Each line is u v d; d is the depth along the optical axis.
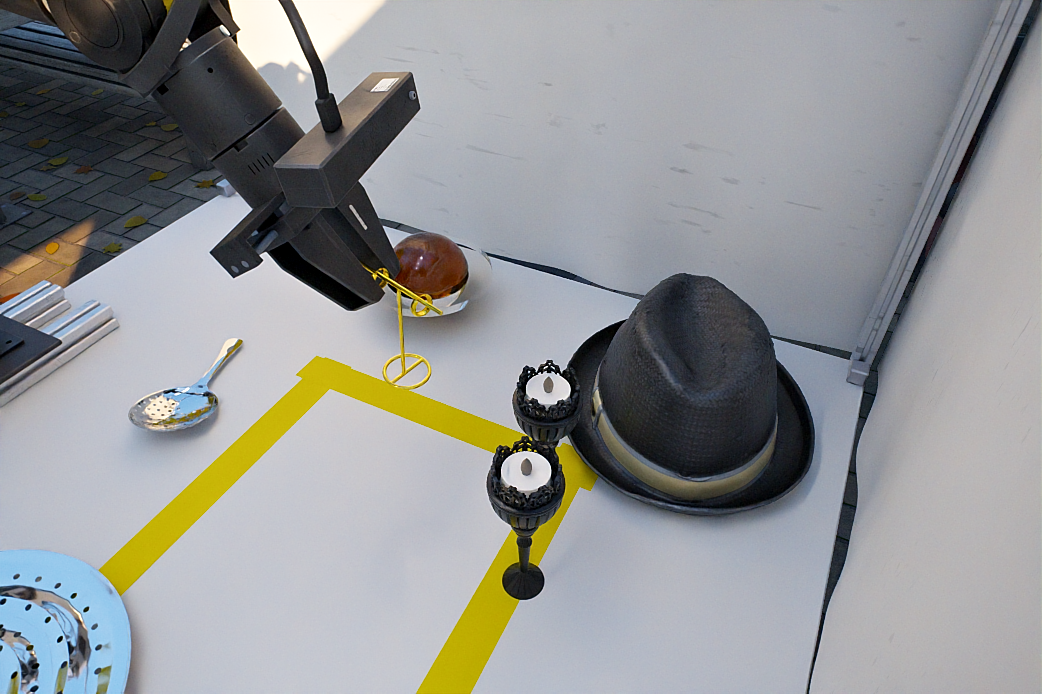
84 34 0.395
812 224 0.724
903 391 0.584
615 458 0.673
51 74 2.898
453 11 0.770
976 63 0.566
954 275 0.523
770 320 0.812
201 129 0.421
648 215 0.807
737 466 0.632
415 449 0.687
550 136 0.808
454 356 0.789
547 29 0.734
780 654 0.540
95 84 2.818
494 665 0.531
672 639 0.547
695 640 0.547
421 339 0.810
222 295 0.867
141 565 0.589
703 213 0.780
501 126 0.823
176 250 0.939
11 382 0.728
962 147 0.605
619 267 0.863
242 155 0.429
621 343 0.665
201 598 0.568
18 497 0.639
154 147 3.047
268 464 0.671
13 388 0.726
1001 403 0.311
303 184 0.383
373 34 0.833
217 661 0.530
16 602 0.547
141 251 0.936
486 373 0.769
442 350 0.796
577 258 0.893
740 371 0.603
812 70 0.643
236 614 0.558
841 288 0.759
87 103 3.385
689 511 0.612
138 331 0.814
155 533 0.612
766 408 0.632
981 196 0.507
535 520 0.487
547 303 0.863
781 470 0.669
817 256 0.744
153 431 0.670
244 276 0.897
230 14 0.446
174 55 0.396
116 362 0.774
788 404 0.734
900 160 0.660
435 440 0.696
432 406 0.730
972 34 0.582
